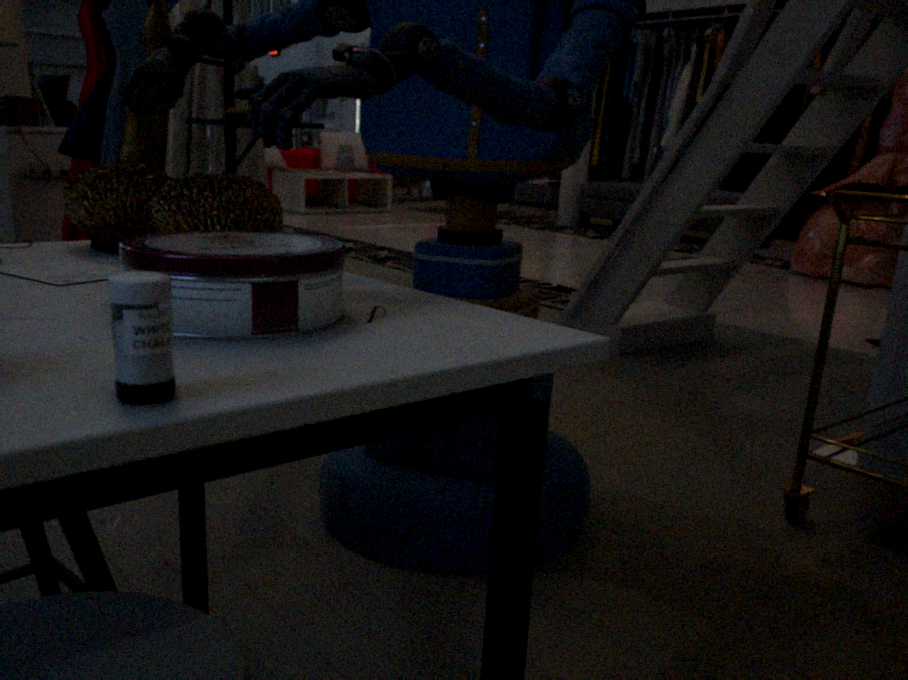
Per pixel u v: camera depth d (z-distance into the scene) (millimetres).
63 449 464
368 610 1493
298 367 622
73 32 15176
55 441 462
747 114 2759
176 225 984
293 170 8280
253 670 1316
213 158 3167
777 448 2380
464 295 1662
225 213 974
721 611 1538
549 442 1896
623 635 1450
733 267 3527
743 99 2763
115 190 1067
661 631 1467
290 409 554
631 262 3214
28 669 677
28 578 1550
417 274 1699
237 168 3219
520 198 11167
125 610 761
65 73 15373
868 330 3981
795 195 3274
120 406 522
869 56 2989
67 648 706
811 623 1511
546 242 6781
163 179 1118
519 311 1668
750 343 3627
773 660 1398
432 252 1666
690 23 8840
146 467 545
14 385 554
